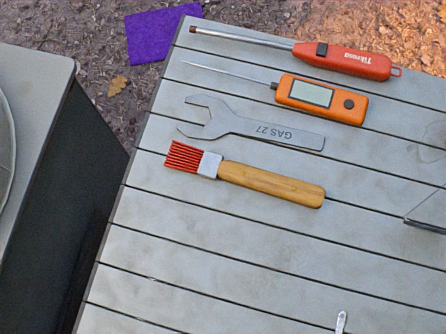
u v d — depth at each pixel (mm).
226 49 703
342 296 609
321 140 656
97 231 947
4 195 637
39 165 663
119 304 620
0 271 625
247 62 700
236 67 695
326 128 665
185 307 616
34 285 772
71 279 917
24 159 655
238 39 690
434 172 642
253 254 628
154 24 1626
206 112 680
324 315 604
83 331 613
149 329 610
